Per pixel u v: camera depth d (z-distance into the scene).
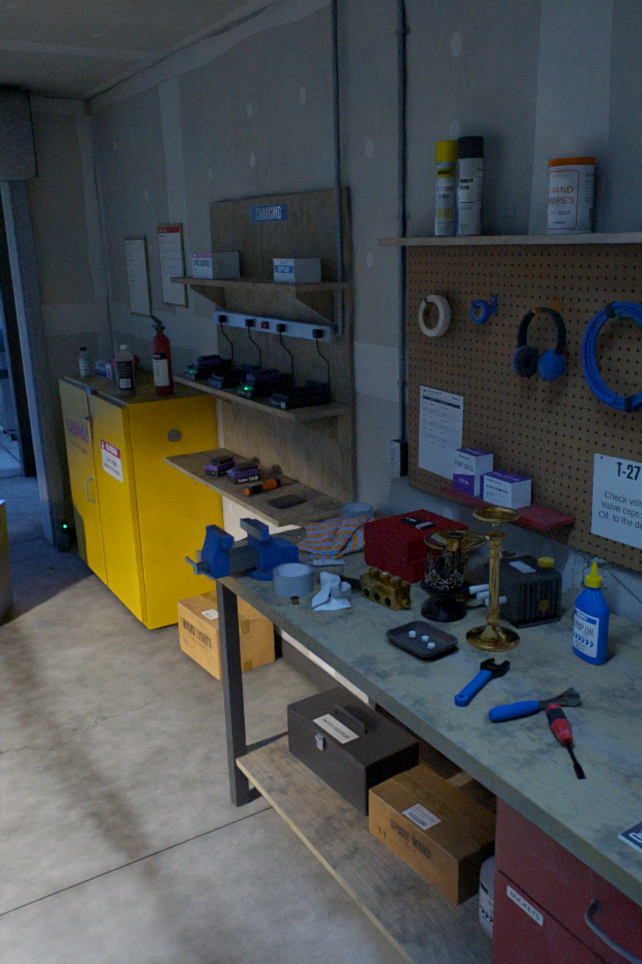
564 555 2.211
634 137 1.822
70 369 5.126
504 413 2.280
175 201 4.011
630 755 1.531
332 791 2.599
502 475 2.254
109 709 3.444
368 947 2.256
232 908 2.401
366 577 2.202
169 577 4.083
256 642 3.714
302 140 2.963
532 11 2.001
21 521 5.823
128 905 2.423
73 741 3.230
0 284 6.521
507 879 1.583
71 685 3.640
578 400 2.049
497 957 1.652
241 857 2.598
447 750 1.609
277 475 3.469
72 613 4.350
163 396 3.949
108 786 2.957
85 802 2.876
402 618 2.103
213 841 2.671
